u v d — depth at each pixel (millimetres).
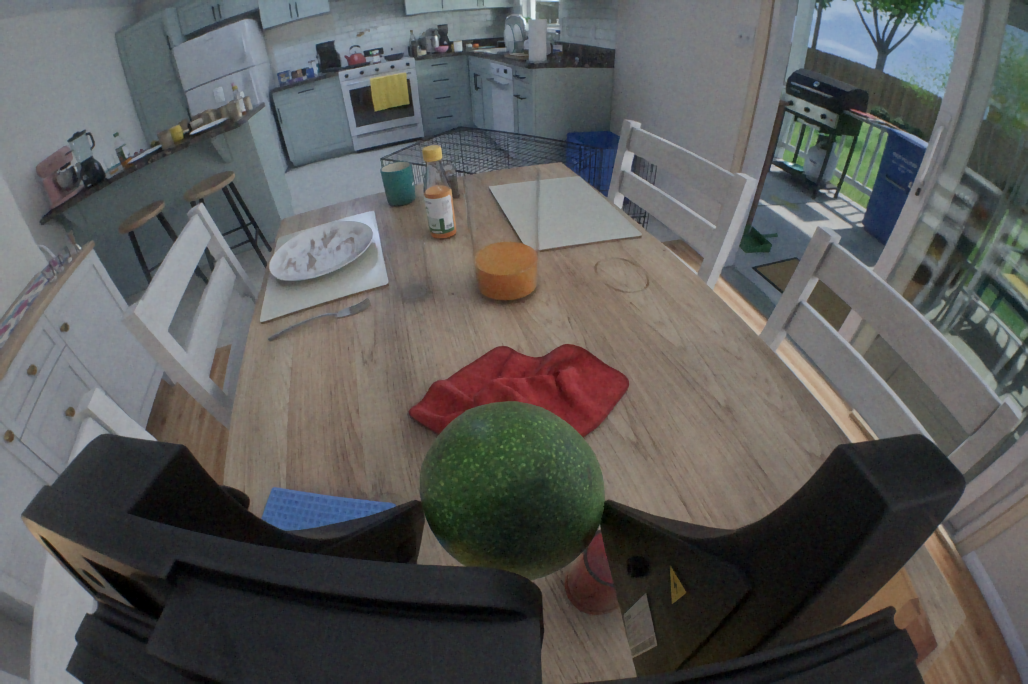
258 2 2409
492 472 107
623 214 900
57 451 719
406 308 673
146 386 1295
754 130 1487
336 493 440
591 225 848
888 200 2233
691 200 2085
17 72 786
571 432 126
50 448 691
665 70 1857
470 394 539
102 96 1815
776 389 531
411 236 848
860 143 5288
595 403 521
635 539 104
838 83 2252
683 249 2199
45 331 737
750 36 1249
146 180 1753
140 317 447
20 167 1077
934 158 772
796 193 2976
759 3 1115
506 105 2786
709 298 678
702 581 66
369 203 993
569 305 666
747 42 1281
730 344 597
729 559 59
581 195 961
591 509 117
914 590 300
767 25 1139
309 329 645
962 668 583
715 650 59
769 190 2959
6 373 548
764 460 454
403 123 3634
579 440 126
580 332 621
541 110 2381
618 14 1987
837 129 2409
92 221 1696
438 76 3459
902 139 1884
